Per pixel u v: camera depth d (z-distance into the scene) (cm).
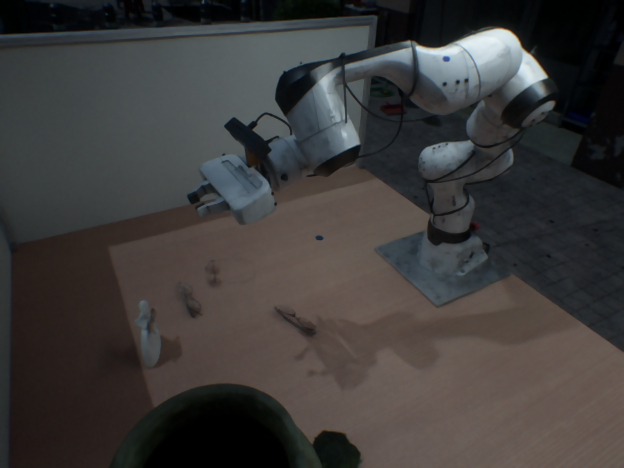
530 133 462.4
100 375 97.1
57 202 134.3
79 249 133.9
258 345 105.4
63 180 131.9
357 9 581.5
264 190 69.6
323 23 145.9
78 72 119.6
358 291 122.5
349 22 150.0
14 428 86.7
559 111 487.2
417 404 93.7
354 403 93.4
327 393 95.1
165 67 129.8
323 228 147.9
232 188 73.1
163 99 134.2
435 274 128.2
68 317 111.0
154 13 525.8
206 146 149.1
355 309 116.6
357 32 155.7
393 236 145.4
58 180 131.2
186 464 69.2
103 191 139.6
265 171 77.1
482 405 94.2
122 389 94.4
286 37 143.6
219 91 141.6
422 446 86.2
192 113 140.9
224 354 102.9
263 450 70.6
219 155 153.3
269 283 124.0
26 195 129.0
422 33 559.8
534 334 111.6
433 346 107.0
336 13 623.1
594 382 100.2
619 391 98.5
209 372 98.6
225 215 152.5
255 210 69.7
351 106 171.0
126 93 128.2
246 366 100.3
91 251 133.3
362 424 89.5
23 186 127.4
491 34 72.9
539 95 77.2
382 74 74.5
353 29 154.3
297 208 158.0
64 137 126.1
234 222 149.1
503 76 73.3
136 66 125.8
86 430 86.7
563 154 419.9
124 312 112.9
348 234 145.4
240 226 147.2
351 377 98.8
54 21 486.7
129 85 127.5
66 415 89.2
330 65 69.4
